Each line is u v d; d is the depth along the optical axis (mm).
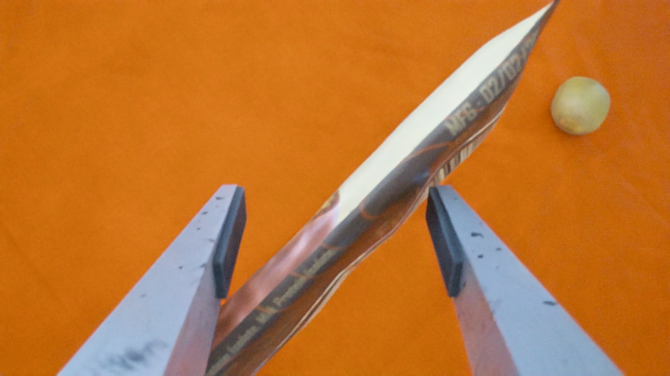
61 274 374
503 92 118
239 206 124
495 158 446
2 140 391
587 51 487
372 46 456
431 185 147
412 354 395
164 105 416
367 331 395
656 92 487
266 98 430
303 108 432
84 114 405
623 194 455
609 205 451
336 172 423
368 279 405
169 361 76
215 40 436
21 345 359
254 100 428
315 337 388
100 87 412
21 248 374
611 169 460
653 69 493
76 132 401
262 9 450
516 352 78
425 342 399
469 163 442
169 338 79
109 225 387
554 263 430
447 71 461
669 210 458
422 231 421
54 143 396
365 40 457
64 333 365
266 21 447
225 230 114
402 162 113
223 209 119
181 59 428
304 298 118
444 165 142
